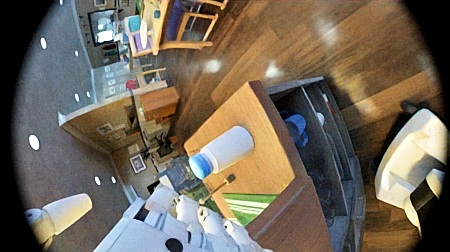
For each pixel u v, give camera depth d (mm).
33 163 442
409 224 347
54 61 984
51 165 743
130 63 2854
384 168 410
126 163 4052
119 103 2058
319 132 401
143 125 3689
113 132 2817
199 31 1489
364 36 439
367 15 353
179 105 2861
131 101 2274
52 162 779
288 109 462
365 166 704
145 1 837
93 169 2042
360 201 495
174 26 1089
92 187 1663
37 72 562
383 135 551
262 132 211
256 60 1126
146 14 908
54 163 815
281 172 210
